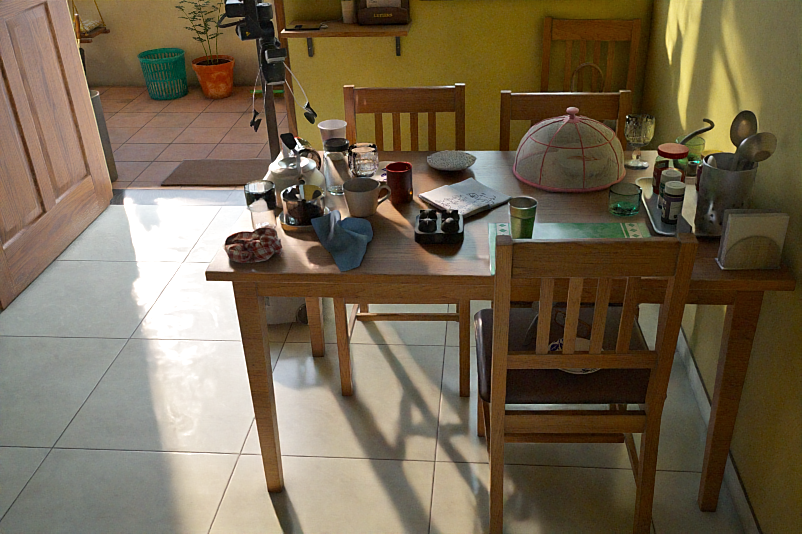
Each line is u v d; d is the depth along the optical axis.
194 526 2.180
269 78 2.176
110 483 2.336
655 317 3.009
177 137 4.977
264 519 2.192
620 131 2.503
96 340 3.000
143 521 2.203
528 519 2.160
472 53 3.555
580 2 3.408
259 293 1.952
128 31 5.821
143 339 2.995
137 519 2.210
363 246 1.900
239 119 5.250
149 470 2.378
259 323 1.990
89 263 3.544
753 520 2.029
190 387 2.725
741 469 2.152
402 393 2.656
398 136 2.675
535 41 3.504
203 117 5.310
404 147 3.802
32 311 3.201
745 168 1.947
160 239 3.730
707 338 2.486
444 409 2.576
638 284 1.663
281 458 2.402
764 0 2.031
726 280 1.763
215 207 4.028
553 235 1.972
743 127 1.939
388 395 2.649
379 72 3.635
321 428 2.515
